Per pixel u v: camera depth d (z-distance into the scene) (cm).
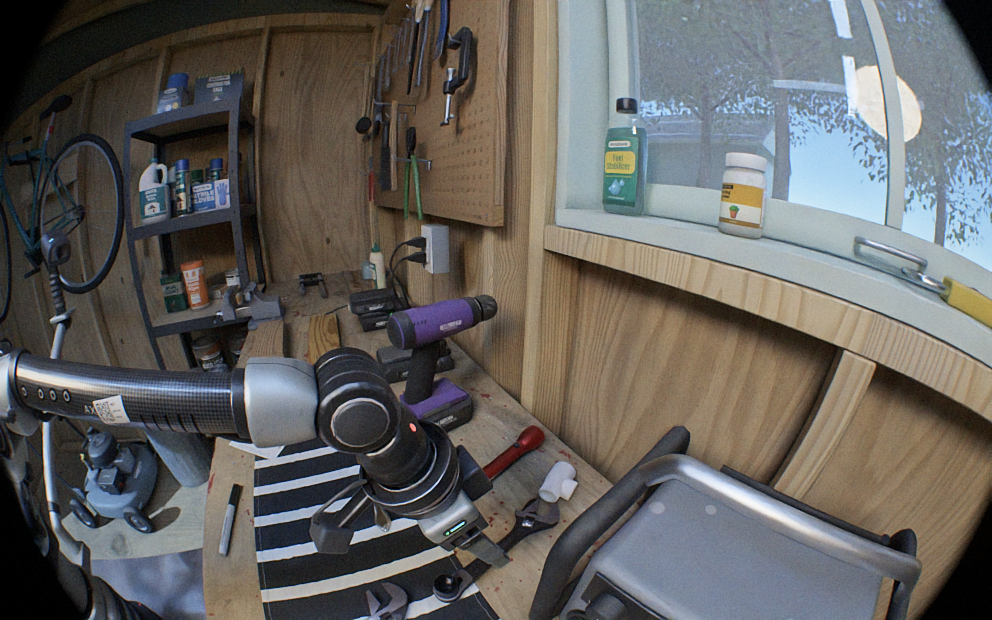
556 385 60.9
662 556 15.6
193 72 85.2
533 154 47.3
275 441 12.0
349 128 144.2
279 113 121.6
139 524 53.1
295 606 19.5
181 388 9.8
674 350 41.3
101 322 81.1
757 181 24.1
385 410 14.9
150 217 71.0
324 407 13.2
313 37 115.3
